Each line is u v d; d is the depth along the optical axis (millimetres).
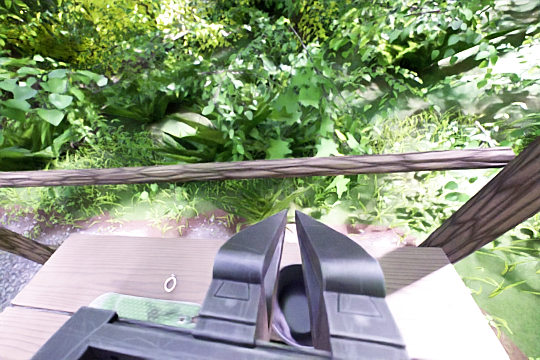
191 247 405
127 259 408
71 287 381
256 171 354
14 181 471
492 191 274
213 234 1291
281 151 1058
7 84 1020
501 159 281
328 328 54
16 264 1371
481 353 239
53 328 332
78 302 358
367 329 52
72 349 55
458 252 355
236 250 73
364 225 1196
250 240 82
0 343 328
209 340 55
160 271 378
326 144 1132
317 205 1352
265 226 101
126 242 439
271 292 93
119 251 425
